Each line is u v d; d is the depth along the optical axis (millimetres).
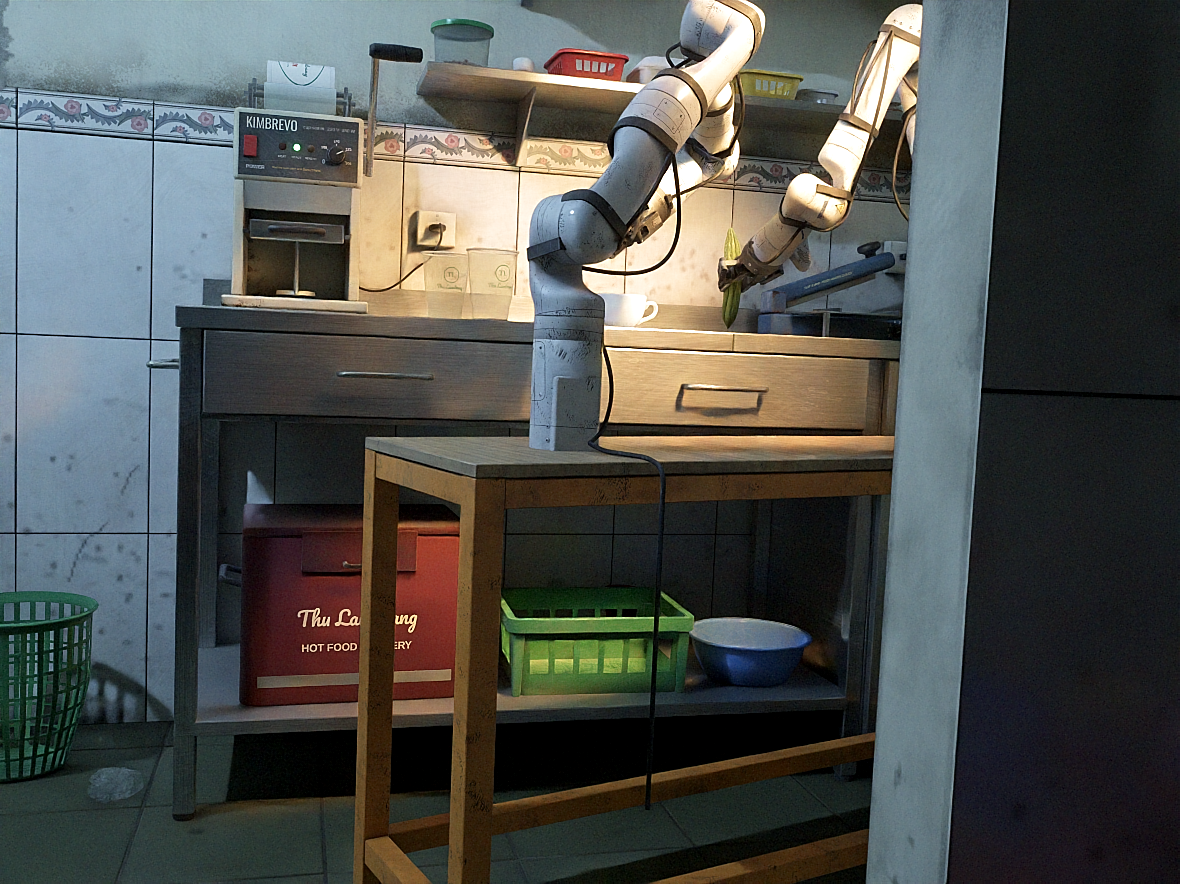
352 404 1881
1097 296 713
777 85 2397
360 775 1548
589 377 1445
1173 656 752
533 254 1450
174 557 2353
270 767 2150
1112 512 730
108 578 2324
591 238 1410
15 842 1790
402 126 2390
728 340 2035
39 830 1836
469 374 1925
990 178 694
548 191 2483
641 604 2392
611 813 2004
